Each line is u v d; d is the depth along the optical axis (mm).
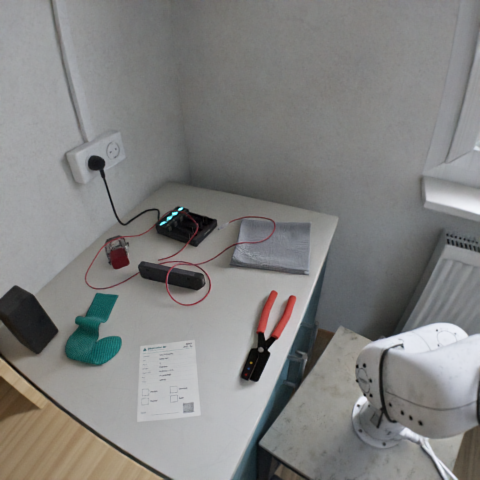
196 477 373
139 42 733
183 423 436
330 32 682
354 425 550
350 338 725
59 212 668
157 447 405
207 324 587
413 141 764
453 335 364
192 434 423
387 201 907
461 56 582
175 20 810
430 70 636
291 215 864
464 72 600
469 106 627
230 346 548
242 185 1104
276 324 584
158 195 971
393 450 509
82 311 609
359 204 956
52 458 374
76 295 644
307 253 718
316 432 554
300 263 694
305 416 582
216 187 1159
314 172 956
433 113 696
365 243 1034
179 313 608
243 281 674
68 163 656
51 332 541
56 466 365
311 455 519
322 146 891
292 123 885
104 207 806
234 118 952
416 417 261
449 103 662
